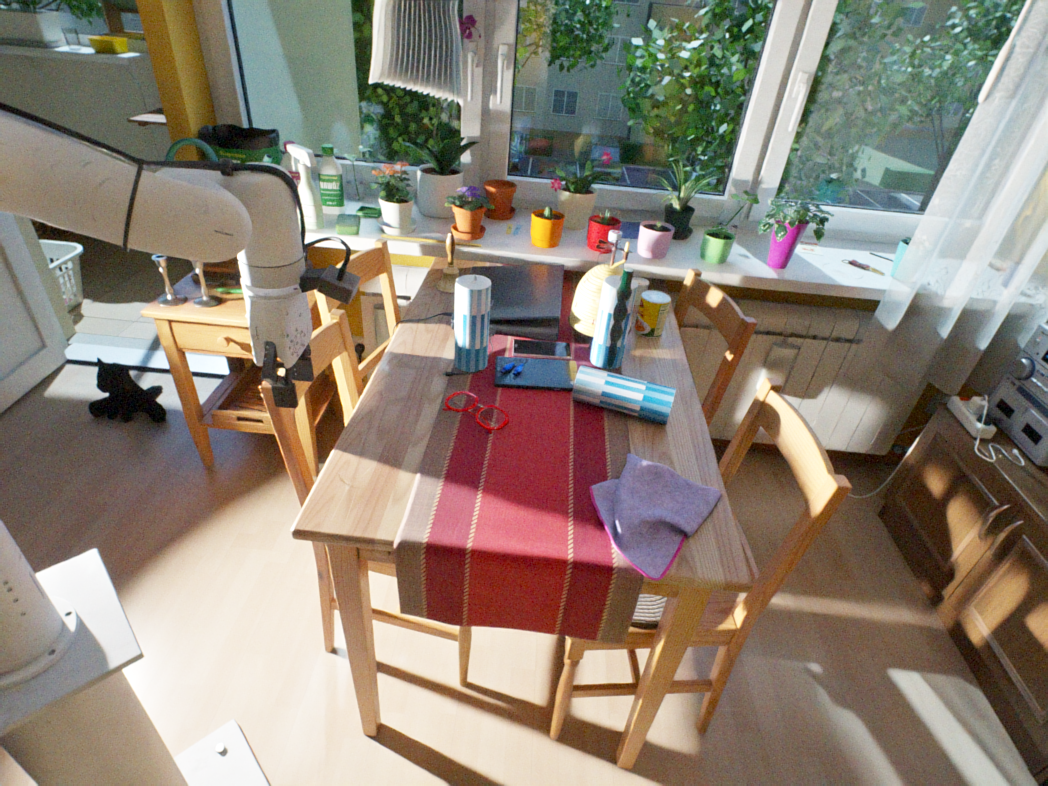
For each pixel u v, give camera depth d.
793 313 1.960
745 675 1.602
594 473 1.096
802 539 1.041
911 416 2.289
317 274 0.735
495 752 1.395
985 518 1.635
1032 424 1.637
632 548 0.947
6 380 2.235
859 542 2.035
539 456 1.124
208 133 1.832
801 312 1.962
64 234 3.448
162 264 1.698
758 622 1.742
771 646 1.680
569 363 1.386
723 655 1.258
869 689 1.596
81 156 0.519
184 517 1.899
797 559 1.073
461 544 0.933
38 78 3.369
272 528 1.890
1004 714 1.542
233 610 1.644
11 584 0.667
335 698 1.469
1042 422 1.606
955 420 1.778
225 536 1.850
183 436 2.214
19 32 3.091
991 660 1.572
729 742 1.454
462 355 1.321
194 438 2.017
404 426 1.168
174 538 1.829
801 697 1.563
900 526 2.025
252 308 0.723
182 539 1.828
